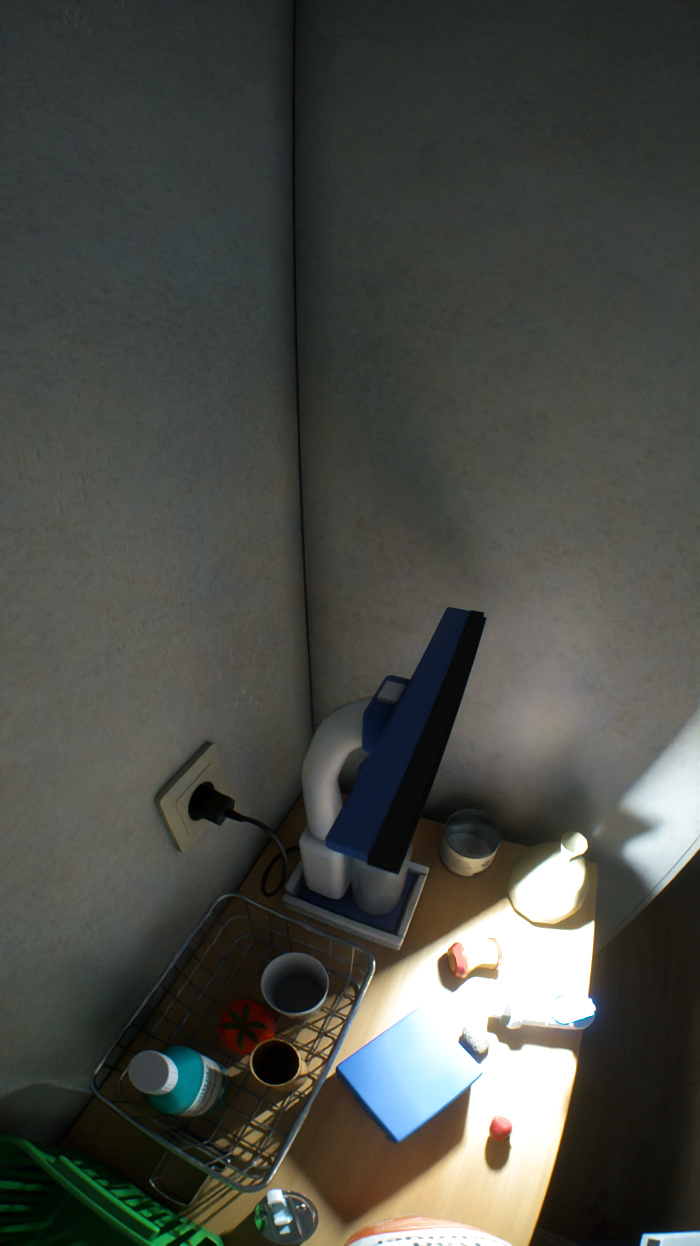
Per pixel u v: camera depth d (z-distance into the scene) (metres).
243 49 0.128
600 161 0.166
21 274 0.128
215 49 0.114
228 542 0.358
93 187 0.131
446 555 0.420
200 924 0.374
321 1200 0.213
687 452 0.273
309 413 0.395
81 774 0.259
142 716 0.307
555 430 0.316
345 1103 0.297
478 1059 0.327
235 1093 0.301
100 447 0.216
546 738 0.480
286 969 0.394
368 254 0.287
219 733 0.410
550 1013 0.307
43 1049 0.225
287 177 0.252
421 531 0.417
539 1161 0.225
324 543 0.468
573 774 0.489
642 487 0.307
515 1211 0.186
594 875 0.498
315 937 0.455
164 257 0.197
